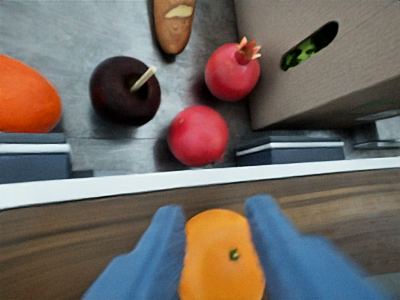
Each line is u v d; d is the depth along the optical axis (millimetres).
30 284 134
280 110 378
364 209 287
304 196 245
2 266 131
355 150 583
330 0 307
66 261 141
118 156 319
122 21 355
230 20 460
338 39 296
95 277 147
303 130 508
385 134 548
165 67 376
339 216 265
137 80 270
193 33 413
